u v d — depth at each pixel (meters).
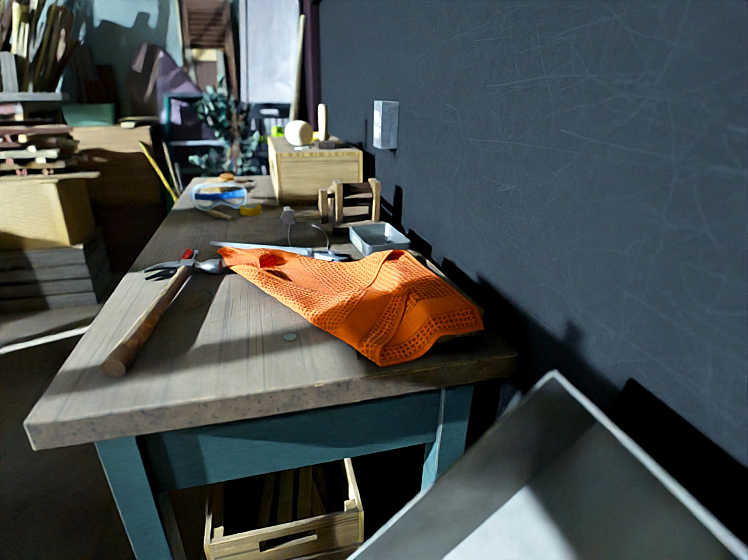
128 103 2.950
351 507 0.824
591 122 0.444
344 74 1.645
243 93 3.024
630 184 0.403
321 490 1.044
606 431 0.403
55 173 2.137
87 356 0.540
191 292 0.720
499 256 0.649
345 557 0.859
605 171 0.431
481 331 0.624
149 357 0.542
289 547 0.801
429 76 0.847
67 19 2.553
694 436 0.358
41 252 2.230
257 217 1.156
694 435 0.358
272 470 0.606
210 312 0.657
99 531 1.176
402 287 0.656
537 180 0.542
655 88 0.367
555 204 0.512
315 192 1.282
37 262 2.243
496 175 0.637
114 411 0.450
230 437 0.563
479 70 0.657
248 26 2.883
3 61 2.242
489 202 0.664
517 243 0.598
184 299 0.695
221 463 0.576
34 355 1.950
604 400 0.459
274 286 0.723
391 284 0.684
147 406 0.459
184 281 0.735
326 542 0.823
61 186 2.157
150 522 0.573
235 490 1.061
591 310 0.468
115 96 2.884
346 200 1.041
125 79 2.888
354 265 0.795
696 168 0.338
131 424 0.460
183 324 0.621
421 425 0.649
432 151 0.867
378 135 1.079
